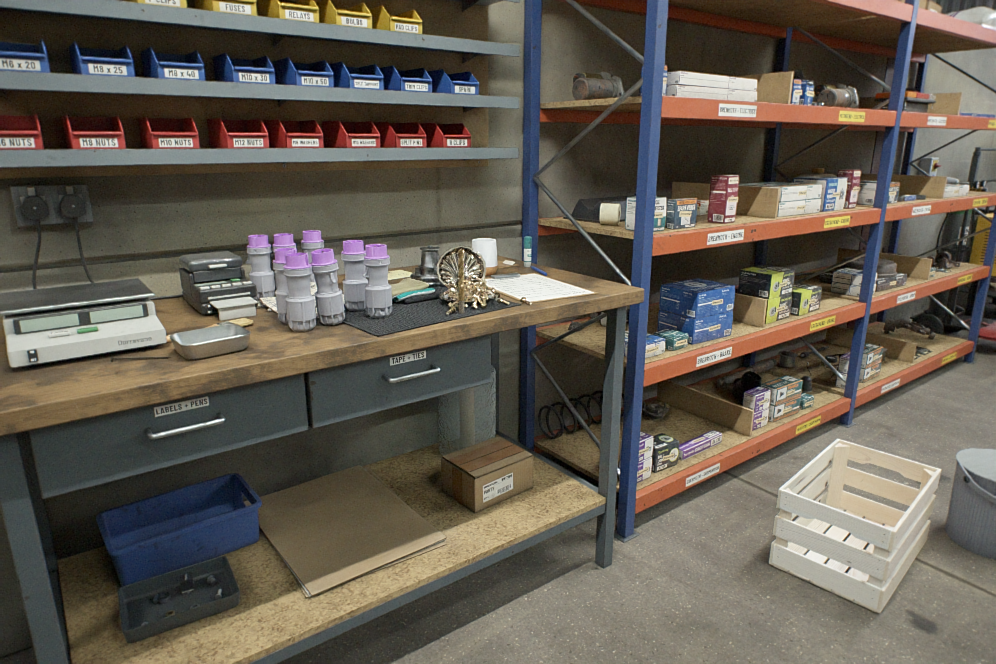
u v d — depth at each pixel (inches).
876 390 125.60
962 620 71.68
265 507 74.73
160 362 46.87
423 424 91.08
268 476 78.85
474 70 82.61
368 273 57.08
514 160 90.51
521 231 94.02
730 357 92.12
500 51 76.22
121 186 63.06
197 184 67.07
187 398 46.05
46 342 45.89
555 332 96.35
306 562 64.90
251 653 53.94
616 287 71.41
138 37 60.51
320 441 82.03
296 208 73.76
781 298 102.05
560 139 94.61
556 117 90.74
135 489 69.97
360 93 67.27
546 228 94.10
